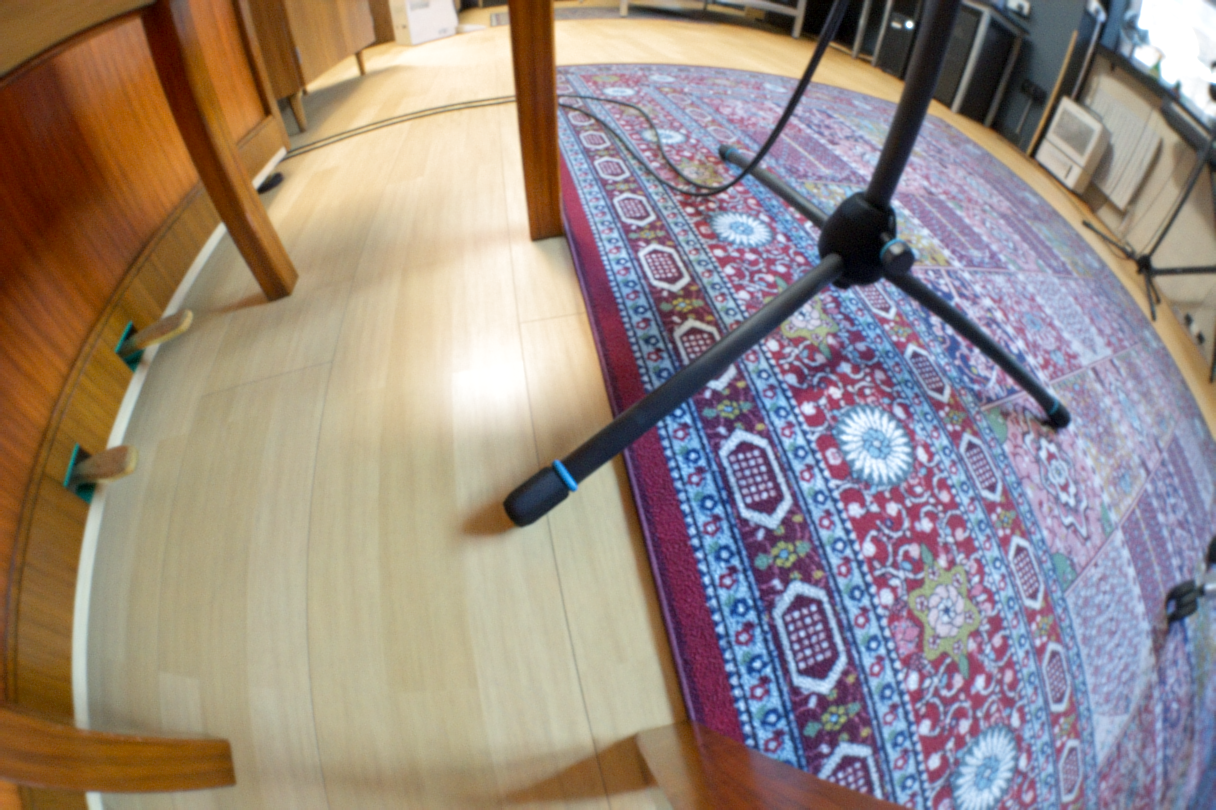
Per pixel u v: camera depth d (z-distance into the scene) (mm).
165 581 235
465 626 252
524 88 322
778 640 244
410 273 444
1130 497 274
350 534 282
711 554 279
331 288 436
